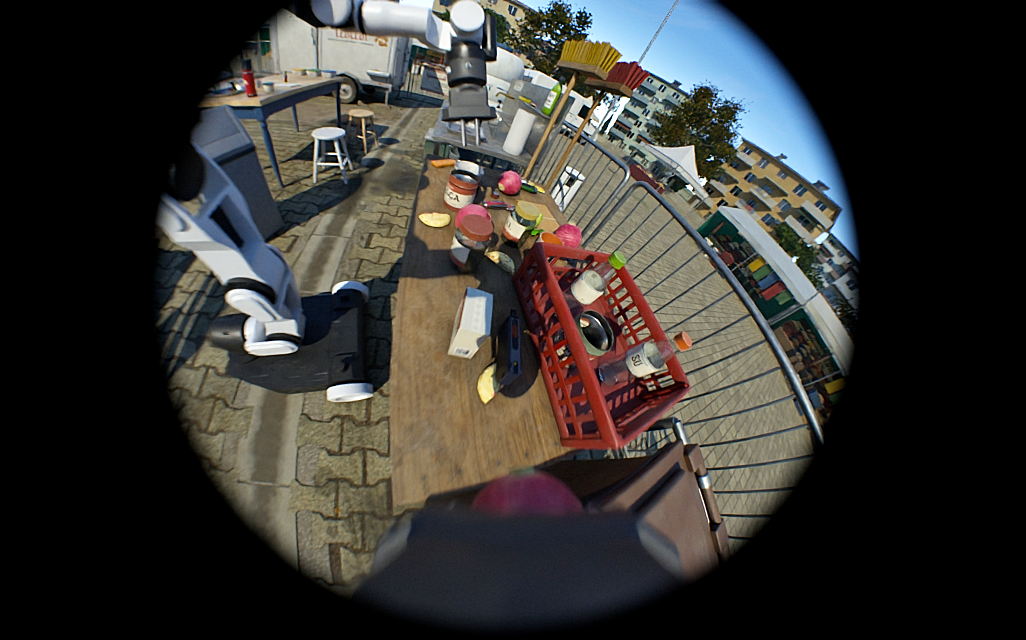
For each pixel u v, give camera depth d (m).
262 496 0.388
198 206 0.824
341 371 0.672
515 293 0.509
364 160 1.947
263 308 0.387
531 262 0.452
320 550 0.370
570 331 0.327
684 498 0.220
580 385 0.411
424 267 0.452
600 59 0.509
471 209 0.496
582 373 0.296
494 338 0.414
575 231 0.639
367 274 1.208
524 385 0.375
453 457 0.260
